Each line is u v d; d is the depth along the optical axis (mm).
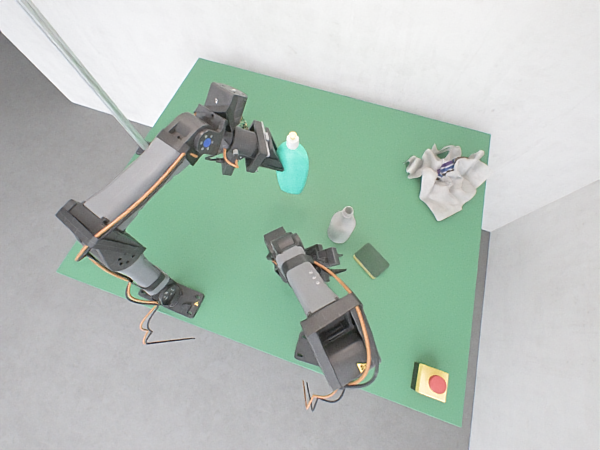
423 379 701
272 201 941
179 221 912
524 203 1468
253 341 780
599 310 1001
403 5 851
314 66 1153
